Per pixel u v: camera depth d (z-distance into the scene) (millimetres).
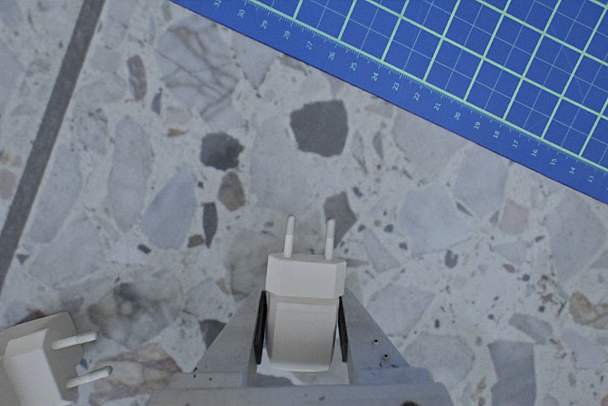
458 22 180
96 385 189
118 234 181
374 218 190
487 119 187
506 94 186
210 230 184
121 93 174
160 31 172
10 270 179
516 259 199
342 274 151
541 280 202
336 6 175
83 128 174
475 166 192
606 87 190
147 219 181
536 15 183
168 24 172
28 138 173
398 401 90
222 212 184
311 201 187
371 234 191
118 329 186
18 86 170
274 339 141
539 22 183
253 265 188
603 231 201
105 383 189
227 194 183
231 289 189
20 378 142
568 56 186
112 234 181
